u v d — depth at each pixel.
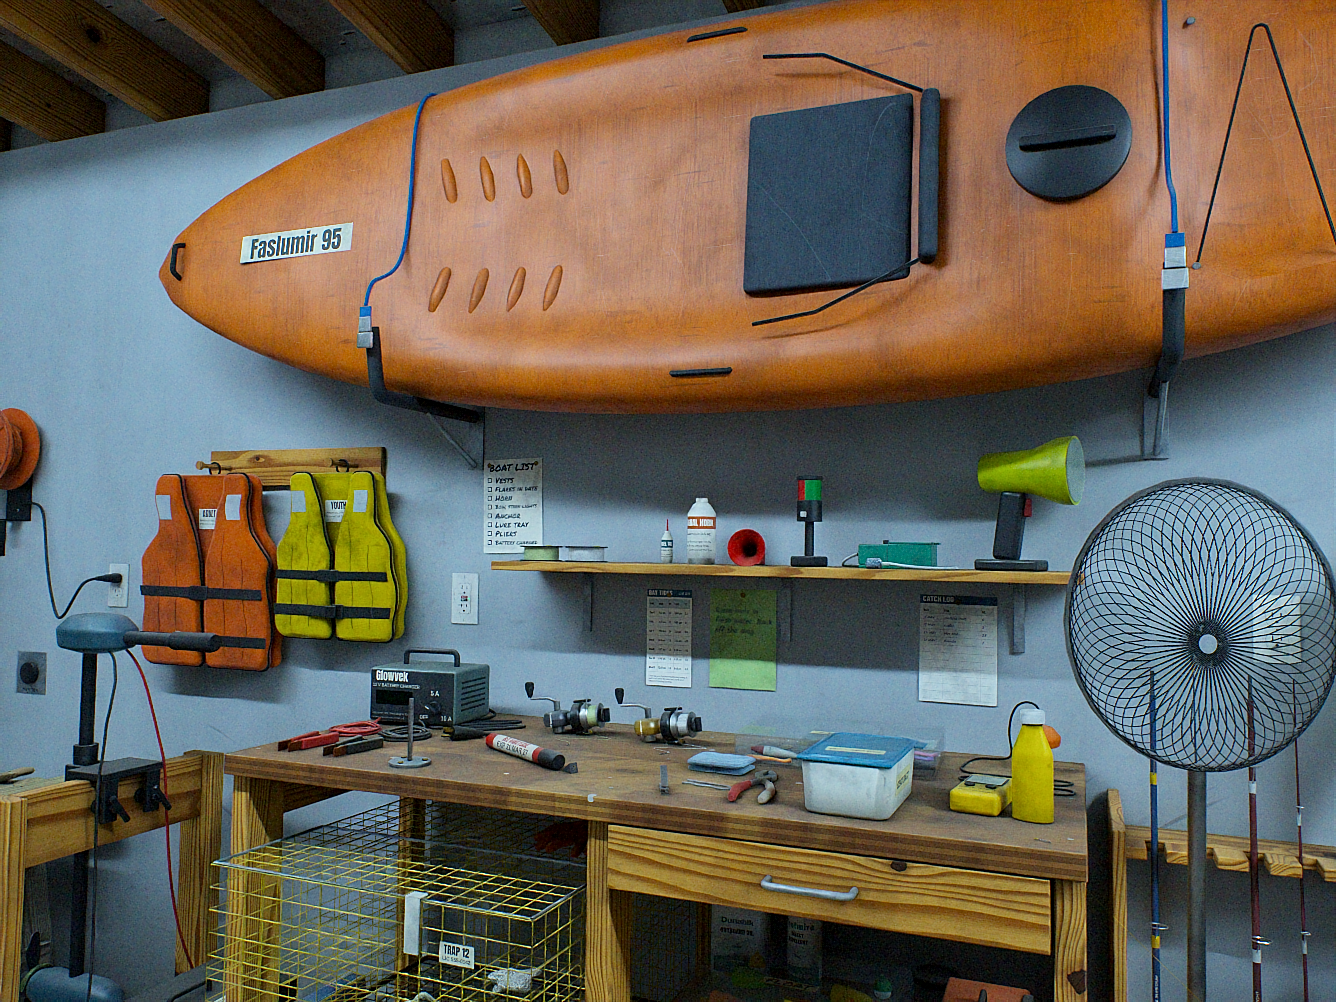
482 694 2.152
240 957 1.782
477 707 2.133
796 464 2.053
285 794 1.879
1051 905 1.328
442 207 2.112
